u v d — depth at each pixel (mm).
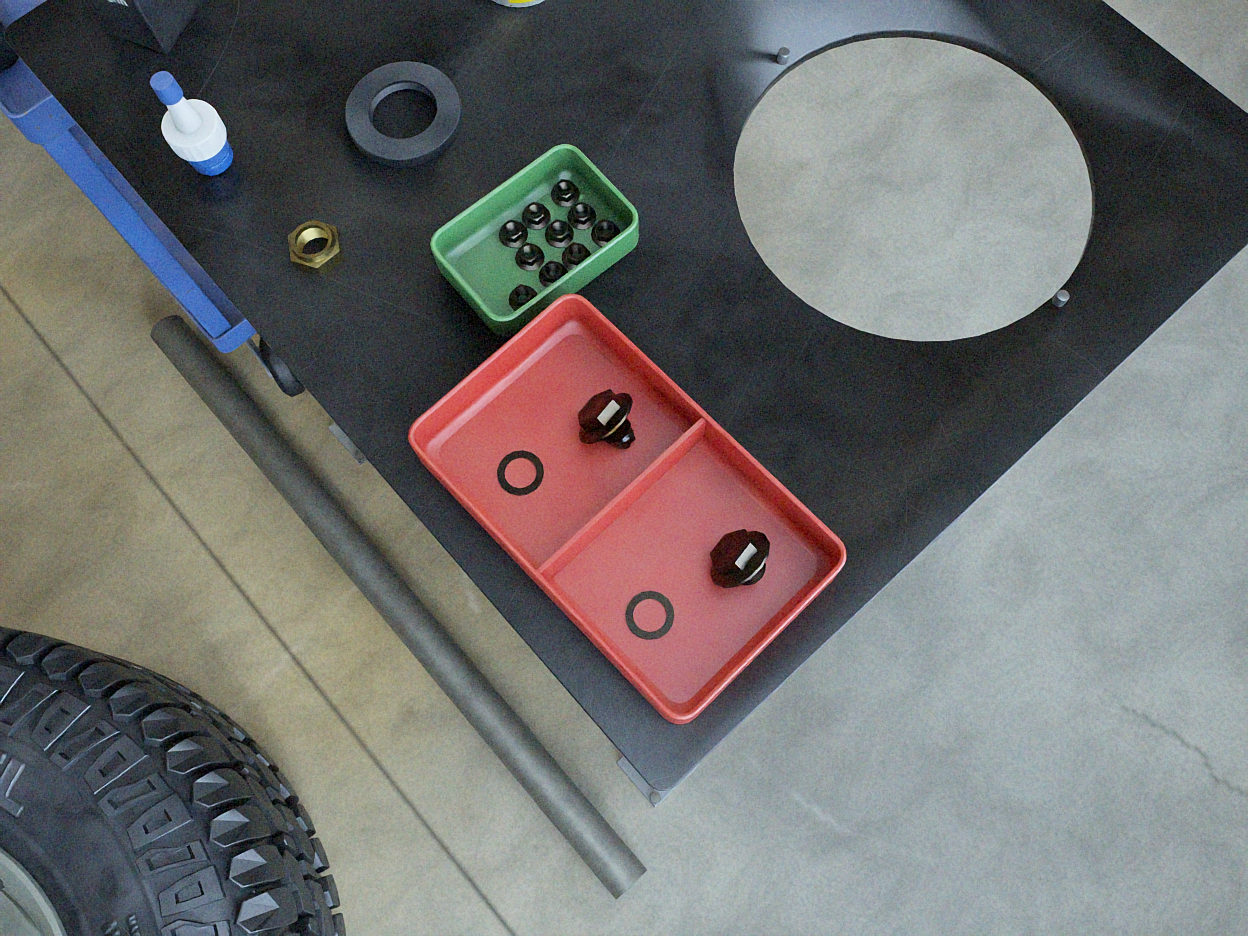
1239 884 1281
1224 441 1452
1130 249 673
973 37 724
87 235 1578
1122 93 709
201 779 1072
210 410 1490
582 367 650
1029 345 654
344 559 1376
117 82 724
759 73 718
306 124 712
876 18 731
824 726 1345
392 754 1343
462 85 719
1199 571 1398
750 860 1298
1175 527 1416
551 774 1289
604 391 625
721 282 671
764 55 723
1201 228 677
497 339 661
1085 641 1372
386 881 1297
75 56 732
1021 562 1405
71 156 935
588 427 616
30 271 1562
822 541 600
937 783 1322
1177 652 1366
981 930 1270
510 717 1315
